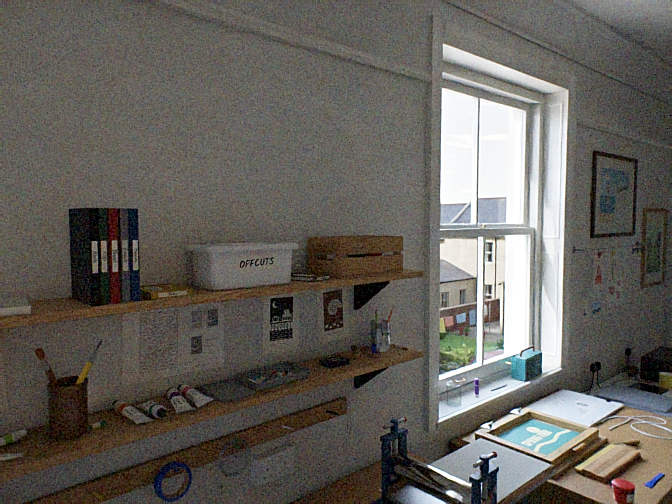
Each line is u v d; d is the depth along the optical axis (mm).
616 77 3415
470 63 2443
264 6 1580
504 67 2513
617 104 3488
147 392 1384
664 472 2046
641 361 3521
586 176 3218
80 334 1266
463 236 2593
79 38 1238
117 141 1304
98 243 1111
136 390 1364
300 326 1729
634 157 3746
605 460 2081
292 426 1699
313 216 1746
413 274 1811
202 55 1449
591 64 3146
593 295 3371
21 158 1168
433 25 2096
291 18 1650
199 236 1465
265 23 1571
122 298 1156
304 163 1710
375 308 1975
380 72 1937
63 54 1217
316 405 1793
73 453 1083
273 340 1653
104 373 1308
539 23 2627
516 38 2582
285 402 1700
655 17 2828
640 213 3883
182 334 1442
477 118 2724
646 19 2852
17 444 1118
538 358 2914
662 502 1863
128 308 1143
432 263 2164
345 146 1832
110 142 1293
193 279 1458
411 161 2082
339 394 1865
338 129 1806
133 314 1347
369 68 1897
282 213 1658
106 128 1285
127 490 1342
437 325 2222
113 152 1299
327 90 1764
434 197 2153
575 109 3010
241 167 1548
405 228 2075
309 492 1788
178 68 1404
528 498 2039
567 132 2983
